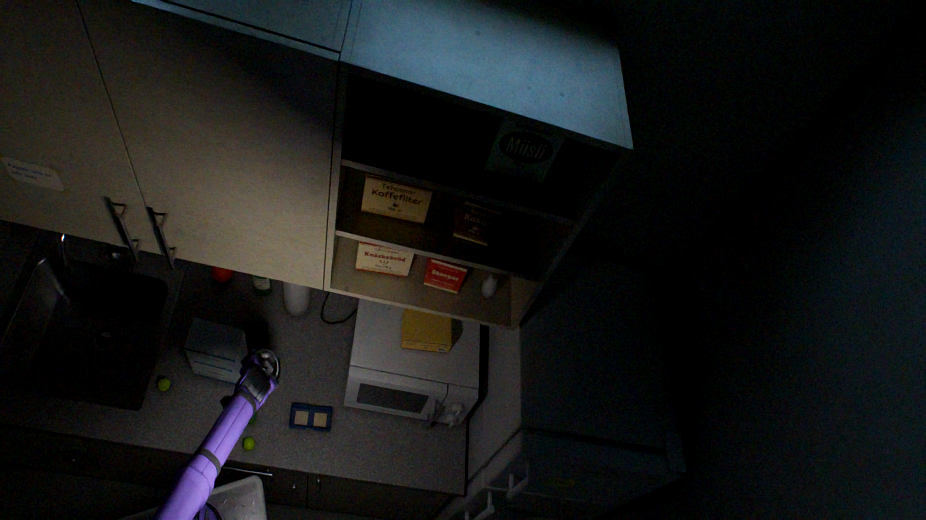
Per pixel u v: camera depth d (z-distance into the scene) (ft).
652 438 5.206
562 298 5.636
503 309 5.256
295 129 3.387
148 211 4.107
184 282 6.355
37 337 6.084
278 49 2.940
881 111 3.983
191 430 5.676
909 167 3.710
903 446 3.478
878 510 3.576
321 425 6.065
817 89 4.305
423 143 3.893
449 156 3.910
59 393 5.447
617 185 5.288
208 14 2.871
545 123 3.248
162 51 2.982
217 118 3.346
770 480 4.504
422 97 4.095
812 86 4.286
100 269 6.178
